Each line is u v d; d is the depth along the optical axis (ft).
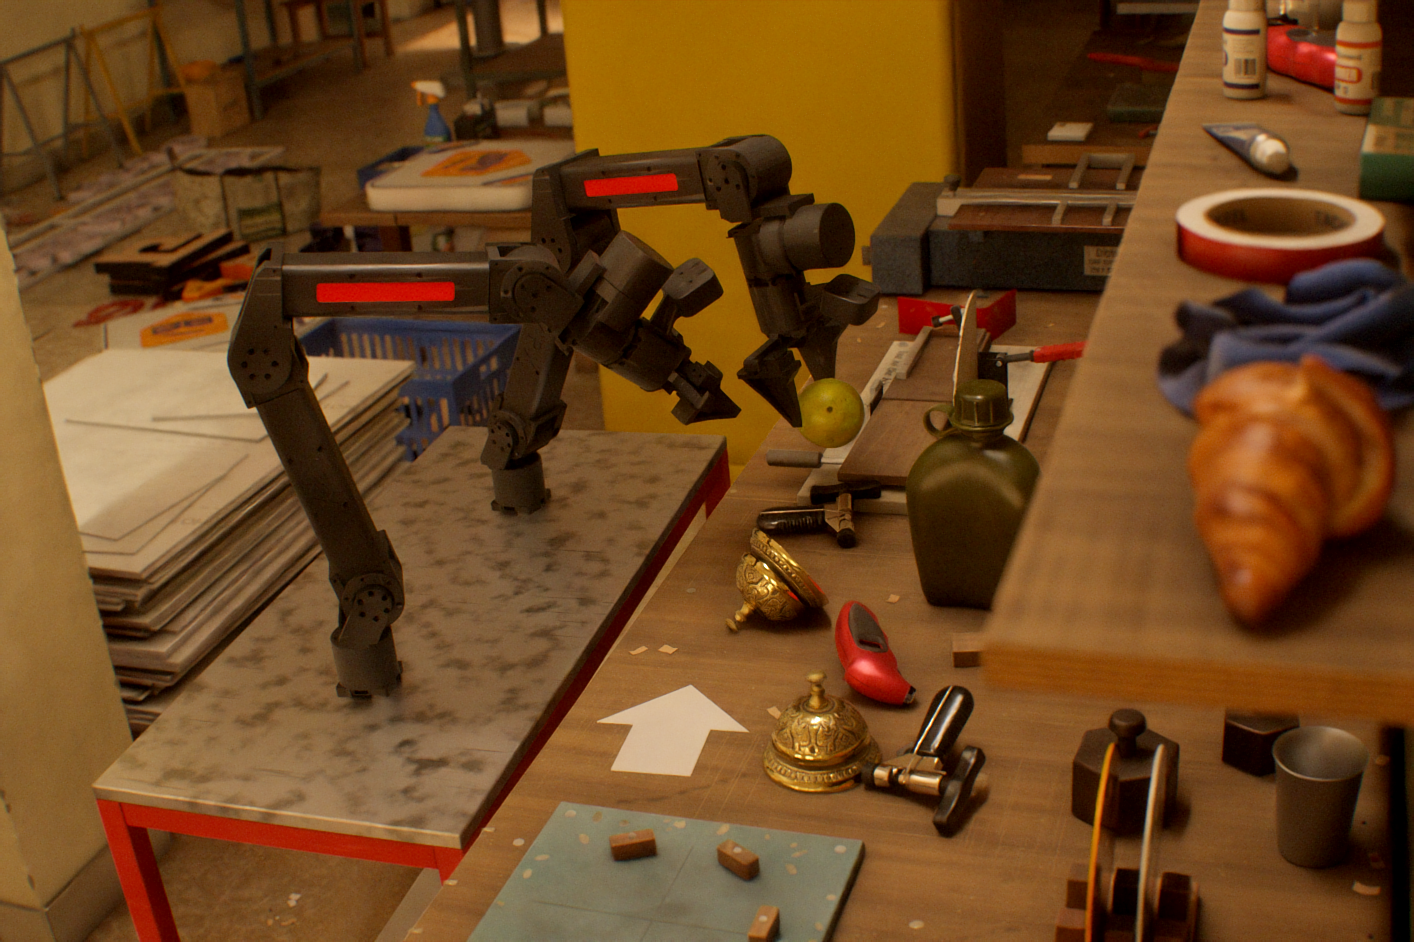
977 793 4.406
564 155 14.500
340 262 4.941
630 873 4.173
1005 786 4.422
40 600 7.923
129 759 5.232
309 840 4.931
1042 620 1.821
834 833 4.311
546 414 6.410
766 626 5.306
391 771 5.061
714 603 5.470
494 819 4.497
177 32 27.466
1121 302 2.702
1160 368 2.388
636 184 5.622
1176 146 3.559
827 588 5.492
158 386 11.298
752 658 5.138
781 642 5.209
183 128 26.797
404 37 32.673
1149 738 4.256
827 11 10.564
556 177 5.798
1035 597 1.868
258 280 4.820
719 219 11.455
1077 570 1.914
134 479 9.847
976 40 11.139
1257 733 4.291
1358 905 3.829
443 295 5.001
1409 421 2.195
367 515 5.327
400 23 34.406
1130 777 4.114
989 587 5.192
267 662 5.727
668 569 11.410
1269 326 2.444
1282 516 1.779
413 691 5.475
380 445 11.245
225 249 18.646
